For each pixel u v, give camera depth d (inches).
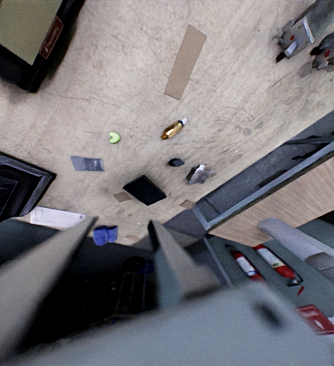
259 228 16.07
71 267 84.06
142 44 5.85
